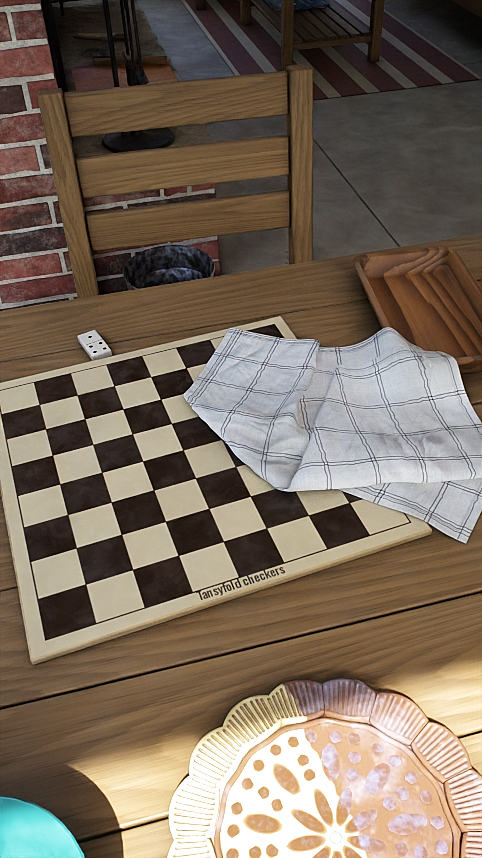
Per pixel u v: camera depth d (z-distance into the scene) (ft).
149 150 4.307
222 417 2.625
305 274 3.388
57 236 6.831
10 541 2.295
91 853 1.678
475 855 1.615
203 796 1.723
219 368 2.868
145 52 9.035
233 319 3.150
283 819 1.697
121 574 2.193
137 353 2.956
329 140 10.365
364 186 9.331
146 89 4.106
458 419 2.658
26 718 1.911
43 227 6.757
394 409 2.700
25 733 1.882
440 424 2.637
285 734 1.838
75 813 1.741
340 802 1.719
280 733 1.827
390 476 2.404
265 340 2.988
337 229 8.573
